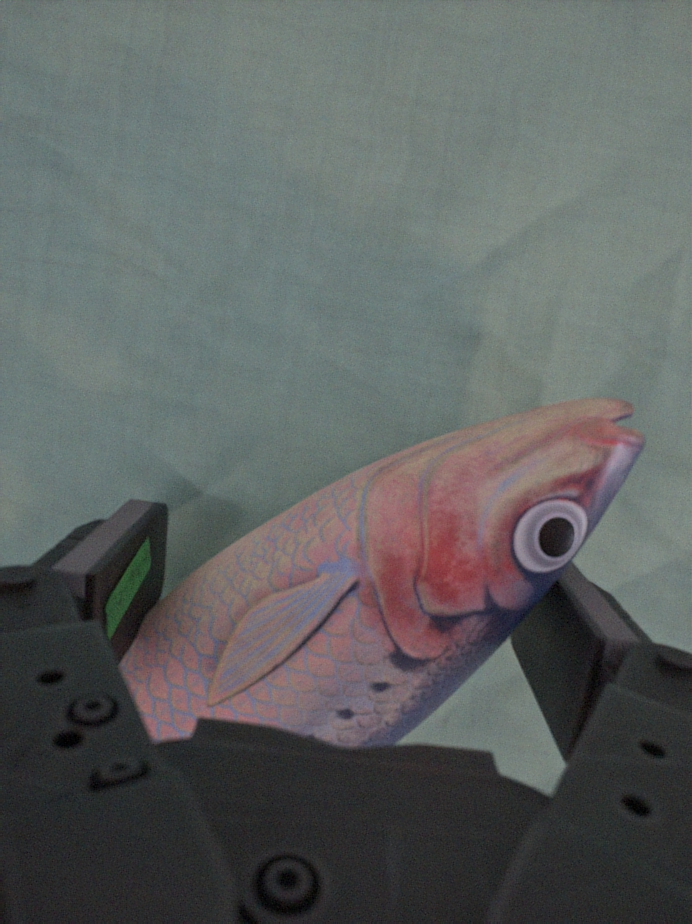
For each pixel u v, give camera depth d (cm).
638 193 12.9
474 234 13.1
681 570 13.7
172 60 12.8
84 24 12.8
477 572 10.0
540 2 12.6
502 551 10.0
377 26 12.7
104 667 5.9
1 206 13.2
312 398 13.4
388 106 12.8
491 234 13.1
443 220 13.0
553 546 10.0
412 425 13.5
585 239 13.0
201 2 12.7
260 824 5.1
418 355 13.3
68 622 7.5
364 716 10.8
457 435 10.7
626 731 6.0
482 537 9.9
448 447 10.5
